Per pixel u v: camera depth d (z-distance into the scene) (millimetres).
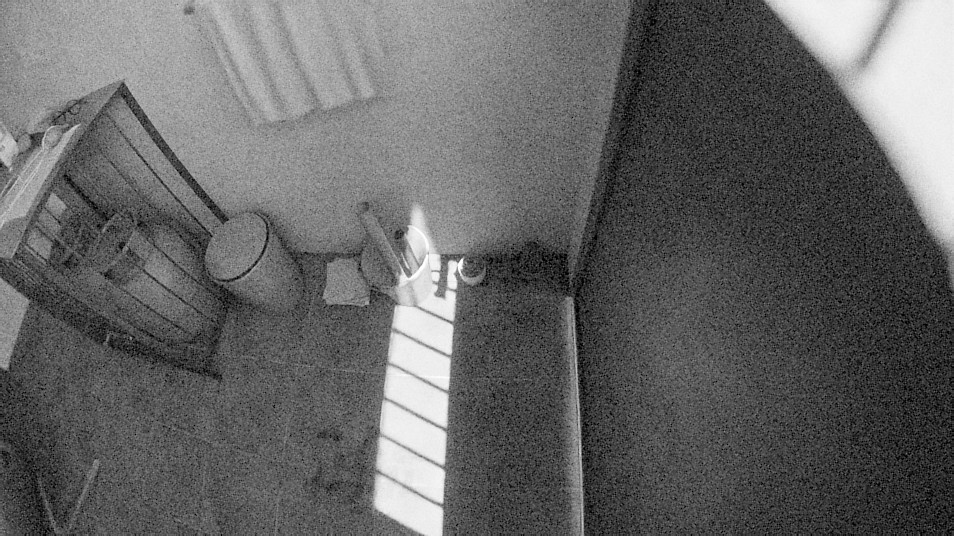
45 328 967
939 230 88
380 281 1101
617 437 592
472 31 625
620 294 620
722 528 232
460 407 981
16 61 401
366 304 1143
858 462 121
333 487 838
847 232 152
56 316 736
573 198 1014
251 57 544
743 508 212
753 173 242
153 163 838
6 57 370
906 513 82
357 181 951
